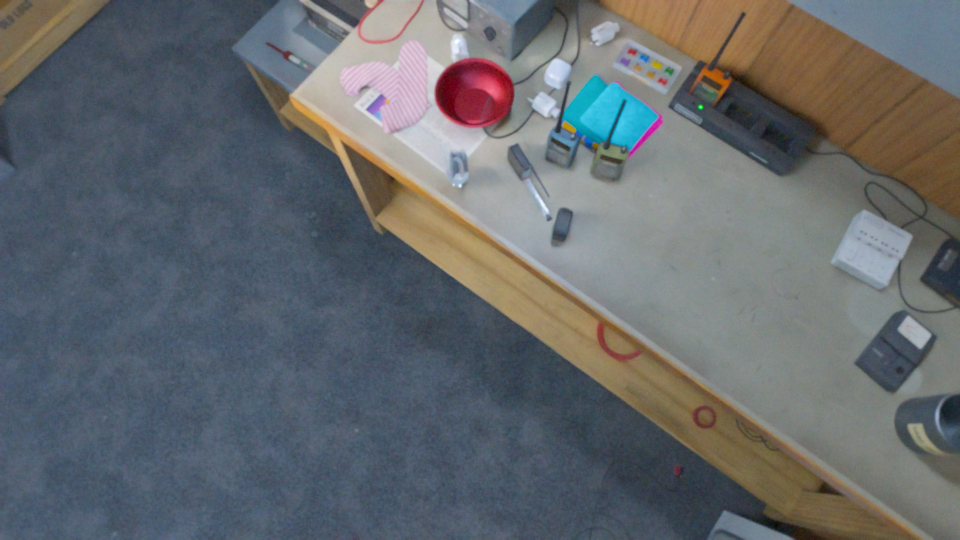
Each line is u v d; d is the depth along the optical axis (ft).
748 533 5.477
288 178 7.111
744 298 3.777
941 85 3.212
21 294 6.699
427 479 6.120
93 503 6.052
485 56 4.305
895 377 3.551
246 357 6.488
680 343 3.694
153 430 6.264
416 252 6.837
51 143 7.257
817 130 4.116
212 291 6.706
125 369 6.451
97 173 7.137
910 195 3.982
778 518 5.787
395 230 6.357
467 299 6.674
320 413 6.314
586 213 3.947
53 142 7.261
